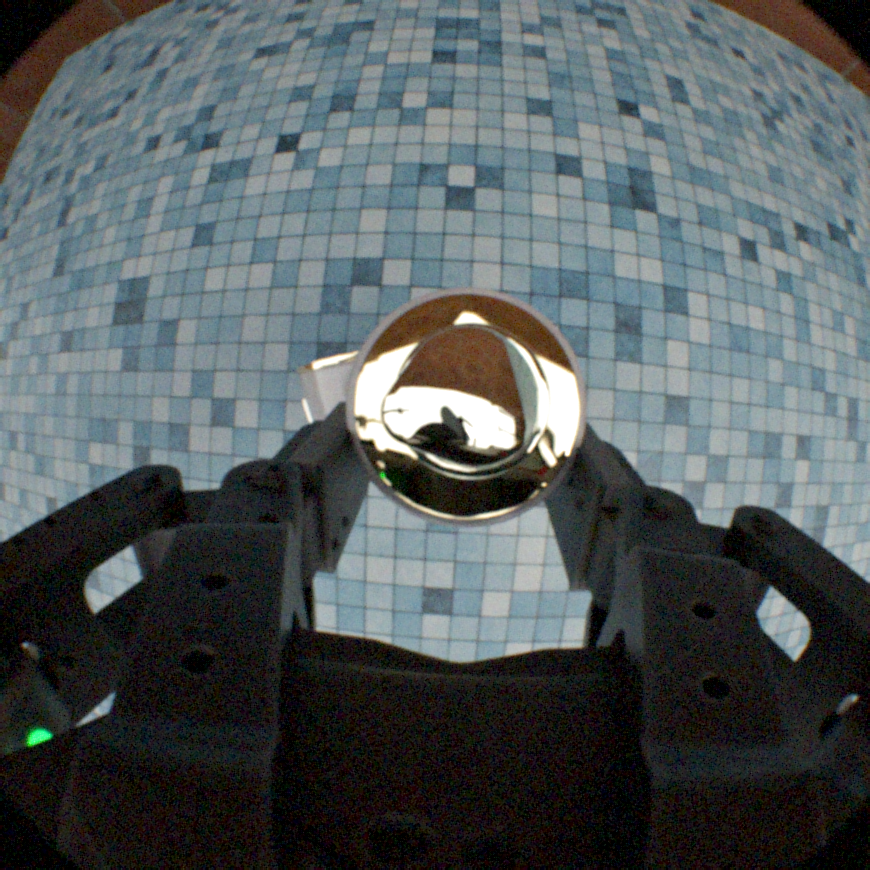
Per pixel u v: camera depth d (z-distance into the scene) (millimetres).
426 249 215
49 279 224
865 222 200
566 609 217
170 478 57
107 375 223
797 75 196
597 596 65
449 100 212
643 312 212
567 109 209
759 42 197
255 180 217
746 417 211
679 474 214
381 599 221
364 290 217
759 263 208
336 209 216
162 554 54
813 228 204
